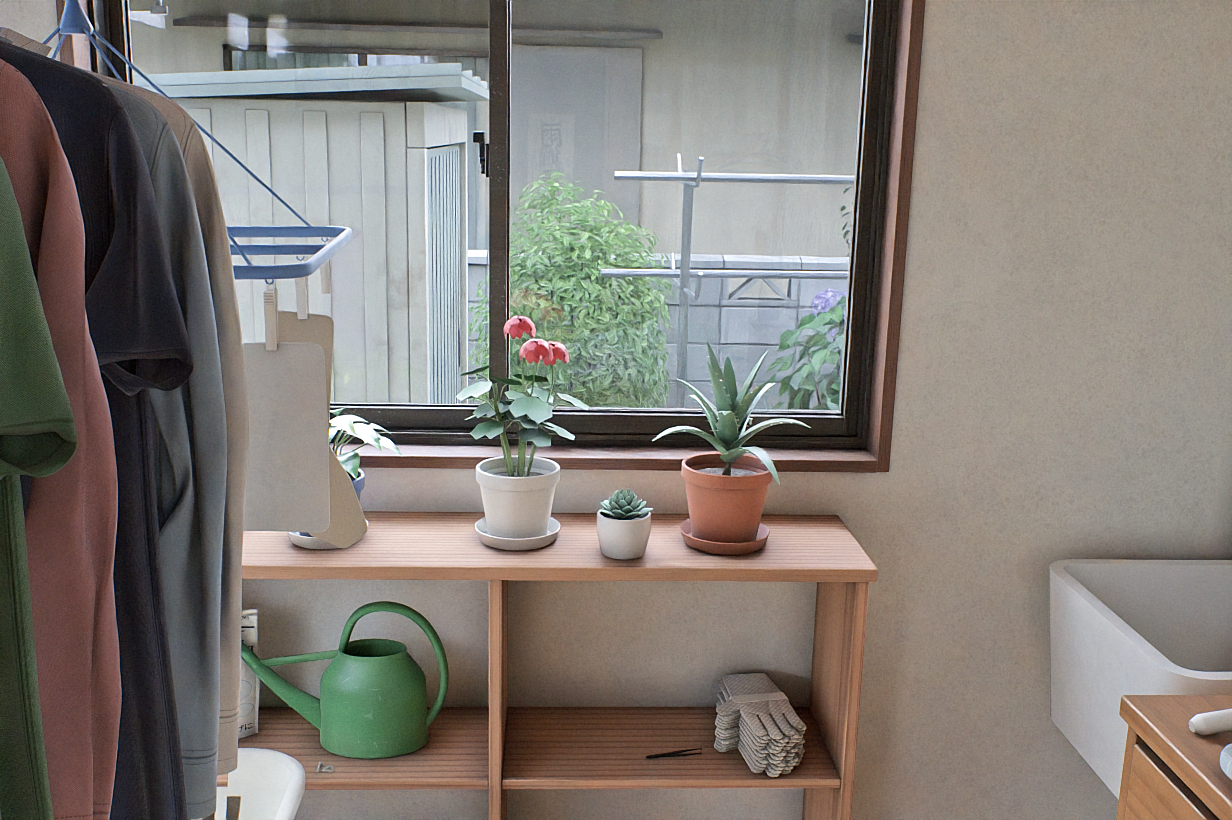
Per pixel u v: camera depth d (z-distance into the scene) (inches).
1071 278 80.42
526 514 74.38
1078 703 77.37
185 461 39.52
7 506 27.87
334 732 77.75
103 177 35.08
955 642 85.96
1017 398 82.11
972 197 78.90
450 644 84.25
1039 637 86.17
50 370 27.28
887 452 82.22
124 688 38.56
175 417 39.09
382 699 76.91
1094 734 75.22
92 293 35.15
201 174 40.69
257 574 71.26
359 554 73.37
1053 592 80.25
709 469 77.78
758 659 85.56
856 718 75.57
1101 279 80.52
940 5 76.10
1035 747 88.12
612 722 83.31
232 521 43.29
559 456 81.29
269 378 49.52
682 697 85.95
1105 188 79.17
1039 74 77.33
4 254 26.32
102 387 30.18
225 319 41.08
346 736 77.46
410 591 83.24
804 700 86.44
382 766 76.90
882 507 83.43
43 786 29.22
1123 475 83.71
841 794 76.73
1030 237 79.67
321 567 71.35
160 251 35.82
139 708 39.22
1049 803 89.21
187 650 41.32
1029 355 81.47
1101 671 73.56
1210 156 79.01
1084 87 77.65
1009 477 83.36
